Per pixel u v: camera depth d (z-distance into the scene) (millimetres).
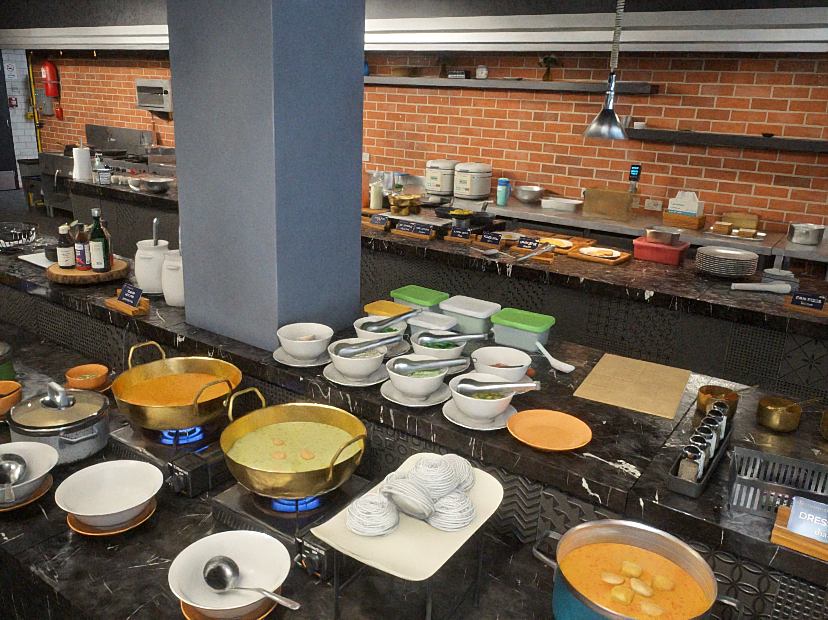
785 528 1178
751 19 3476
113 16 6395
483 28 4312
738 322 2728
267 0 1631
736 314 2697
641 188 5096
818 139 4394
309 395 1742
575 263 3290
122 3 6278
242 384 1921
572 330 3151
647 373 1854
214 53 1773
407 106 6106
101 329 2287
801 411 1554
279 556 1295
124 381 1769
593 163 5263
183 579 1244
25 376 2205
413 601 1304
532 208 5174
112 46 6637
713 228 4456
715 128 4720
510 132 5595
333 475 1376
